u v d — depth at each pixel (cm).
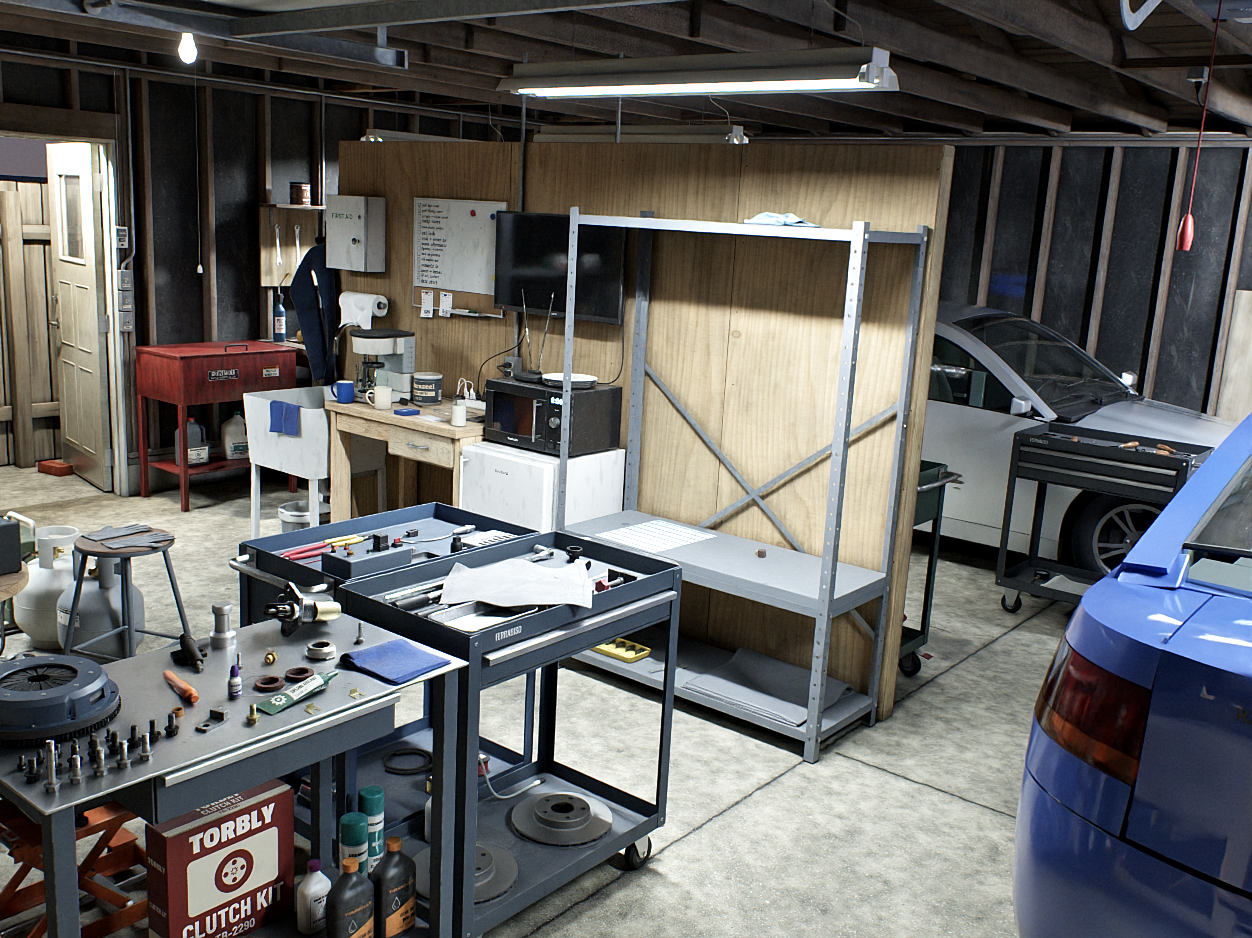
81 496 698.9
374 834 294.4
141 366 684.9
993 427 621.2
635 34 519.4
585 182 495.5
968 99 653.9
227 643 251.4
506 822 327.3
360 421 531.7
